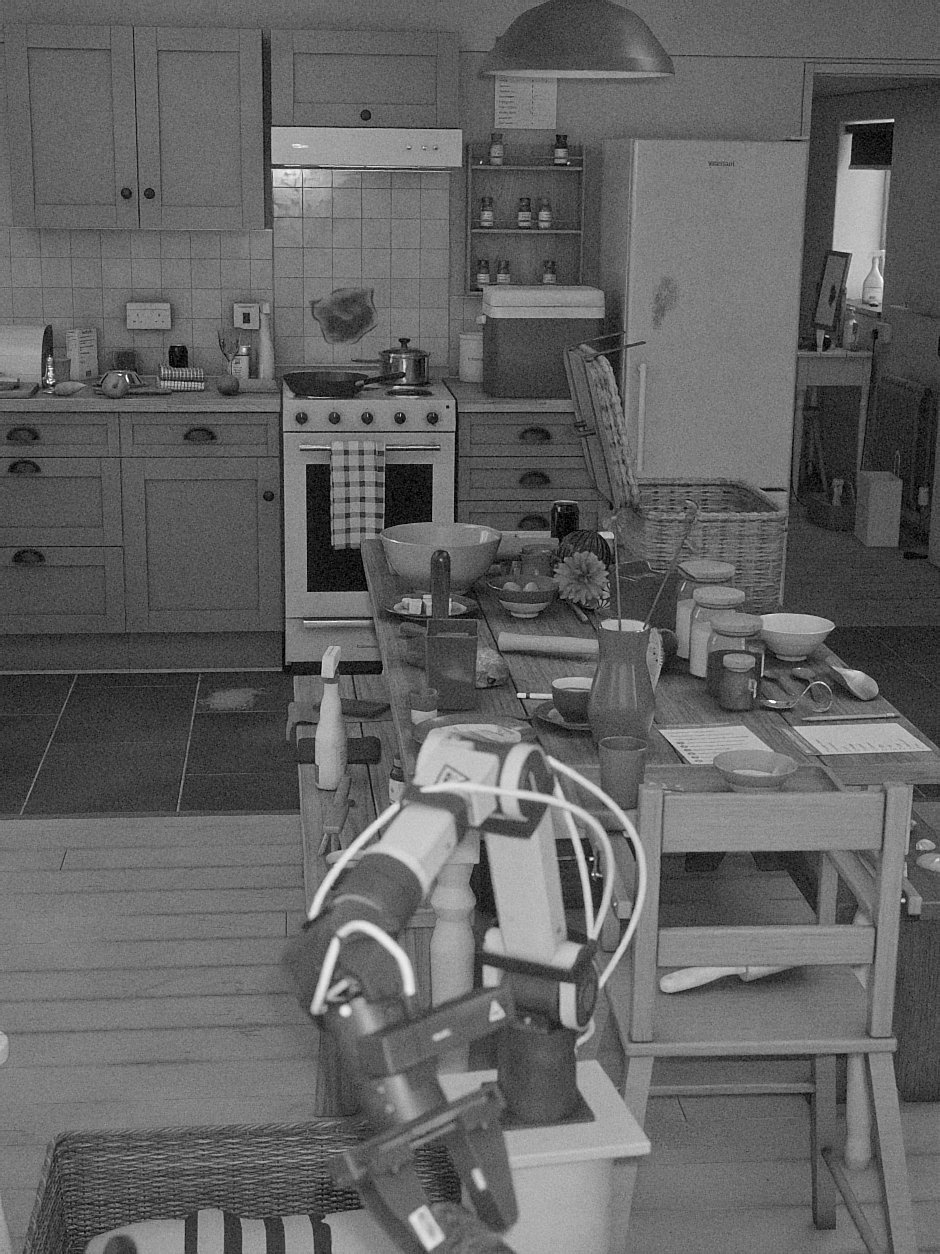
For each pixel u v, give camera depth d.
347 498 5.919
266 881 4.402
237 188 6.024
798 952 2.385
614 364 6.168
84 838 4.664
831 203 9.974
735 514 3.747
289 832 4.723
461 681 3.144
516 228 6.440
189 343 6.431
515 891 1.652
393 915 1.369
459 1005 1.289
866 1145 3.165
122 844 4.627
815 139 10.263
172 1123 3.299
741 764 2.800
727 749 2.966
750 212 5.861
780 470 6.075
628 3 6.297
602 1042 3.622
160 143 5.968
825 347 9.243
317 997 1.315
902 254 8.835
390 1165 1.272
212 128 5.972
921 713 5.819
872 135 9.457
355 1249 2.720
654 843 2.328
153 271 6.361
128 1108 3.349
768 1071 2.864
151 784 5.070
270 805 4.918
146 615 6.050
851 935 2.384
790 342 5.974
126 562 6.002
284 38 5.917
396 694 3.251
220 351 6.448
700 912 4.254
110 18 6.158
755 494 4.019
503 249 6.454
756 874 4.485
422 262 6.437
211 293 6.397
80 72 5.893
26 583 5.996
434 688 3.149
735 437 6.034
